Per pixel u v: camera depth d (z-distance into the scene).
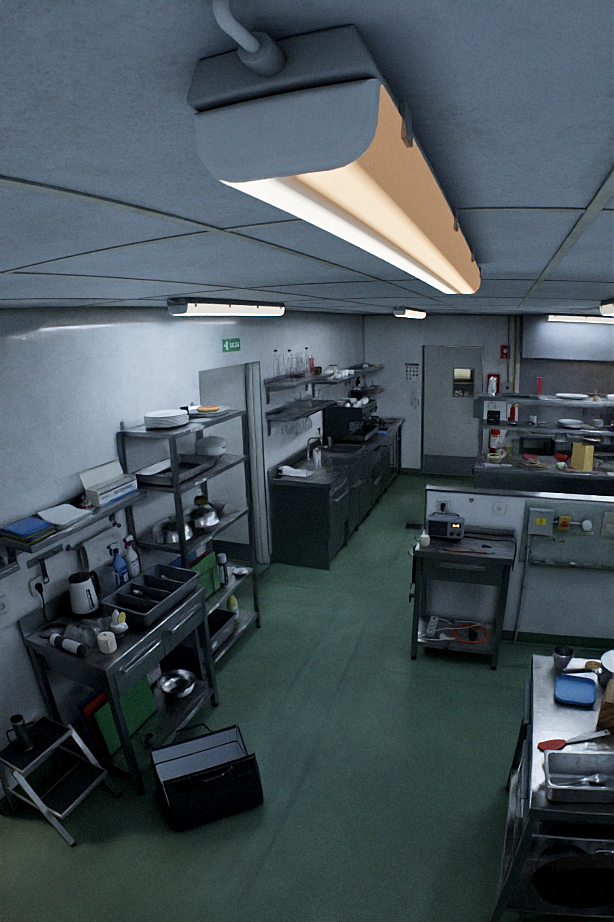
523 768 1.585
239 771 2.228
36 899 1.611
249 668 3.523
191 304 2.597
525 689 2.022
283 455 5.394
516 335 7.214
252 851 2.029
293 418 4.833
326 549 5.018
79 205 0.608
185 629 2.756
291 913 1.696
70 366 2.608
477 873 1.836
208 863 1.947
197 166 0.505
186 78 0.301
